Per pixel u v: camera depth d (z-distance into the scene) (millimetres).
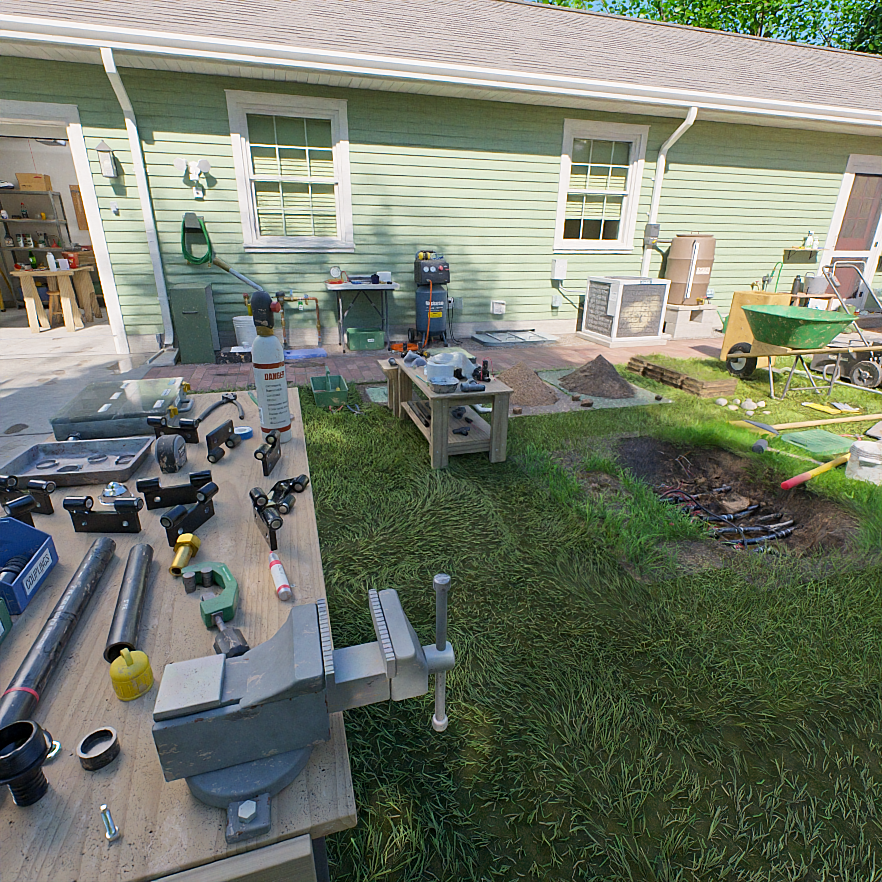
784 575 1968
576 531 2192
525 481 2713
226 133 4999
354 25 5550
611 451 3126
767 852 1079
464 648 1611
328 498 2451
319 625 497
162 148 4887
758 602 1834
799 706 1427
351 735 1326
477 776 1230
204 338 4990
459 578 1939
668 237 6803
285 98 5018
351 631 1660
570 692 1414
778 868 1053
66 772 481
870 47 14581
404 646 471
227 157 5071
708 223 6916
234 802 446
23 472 1065
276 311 1133
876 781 1231
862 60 10287
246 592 725
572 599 1835
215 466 1113
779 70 7753
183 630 655
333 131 5280
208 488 888
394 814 1147
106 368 4821
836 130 6863
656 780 1227
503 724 1362
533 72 5233
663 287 5987
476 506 2436
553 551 2113
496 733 1337
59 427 1214
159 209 5060
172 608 692
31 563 710
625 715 1392
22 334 6327
